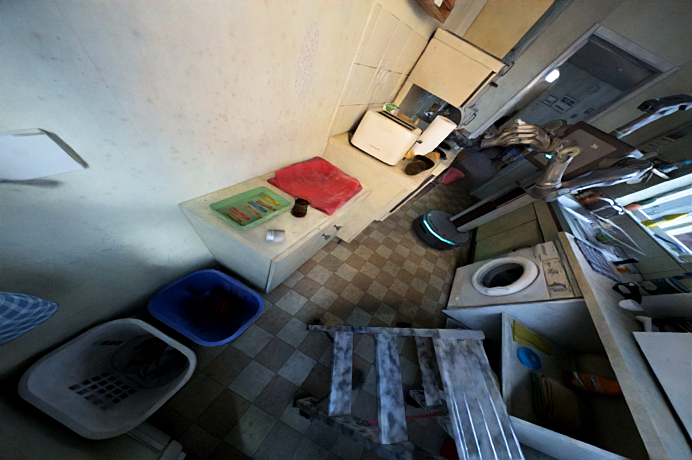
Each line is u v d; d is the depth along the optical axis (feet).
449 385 1.712
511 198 4.949
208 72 1.189
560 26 5.850
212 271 2.970
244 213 1.969
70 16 0.732
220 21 1.050
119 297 2.237
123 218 1.520
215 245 2.412
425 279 5.572
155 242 1.978
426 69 3.108
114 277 1.936
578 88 18.805
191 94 1.213
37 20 0.694
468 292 4.930
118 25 0.825
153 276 2.407
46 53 0.755
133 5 0.814
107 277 1.869
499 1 3.282
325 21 1.486
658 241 4.177
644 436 1.642
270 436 2.682
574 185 3.001
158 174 1.453
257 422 2.721
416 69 3.162
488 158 17.998
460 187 10.996
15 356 1.791
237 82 1.359
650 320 2.556
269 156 2.256
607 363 3.374
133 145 1.196
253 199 2.123
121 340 2.618
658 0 4.966
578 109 19.770
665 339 2.126
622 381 1.952
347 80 2.200
